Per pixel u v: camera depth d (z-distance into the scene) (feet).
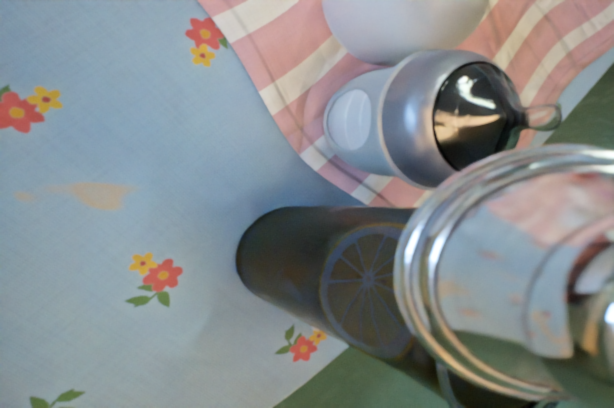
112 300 0.785
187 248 0.846
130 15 0.752
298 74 0.926
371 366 1.706
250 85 0.878
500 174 0.306
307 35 0.927
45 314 0.732
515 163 0.310
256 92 0.886
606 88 2.396
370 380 1.662
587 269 0.206
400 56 0.950
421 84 0.753
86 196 0.746
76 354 0.763
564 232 0.231
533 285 0.225
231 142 0.870
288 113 0.923
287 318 0.980
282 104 0.914
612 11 1.543
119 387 0.807
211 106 0.842
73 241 0.743
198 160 0.839
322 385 1.733
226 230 0.883
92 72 0.731
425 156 0.770
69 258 0.742
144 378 0.829
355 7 0.887
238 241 0.900
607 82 2.432
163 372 0.846
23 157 0.694
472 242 0.285
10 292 0.703
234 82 0.860
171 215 0.823
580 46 1.462
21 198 0.698
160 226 0.815
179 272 0.842
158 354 0.838
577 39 1.449
